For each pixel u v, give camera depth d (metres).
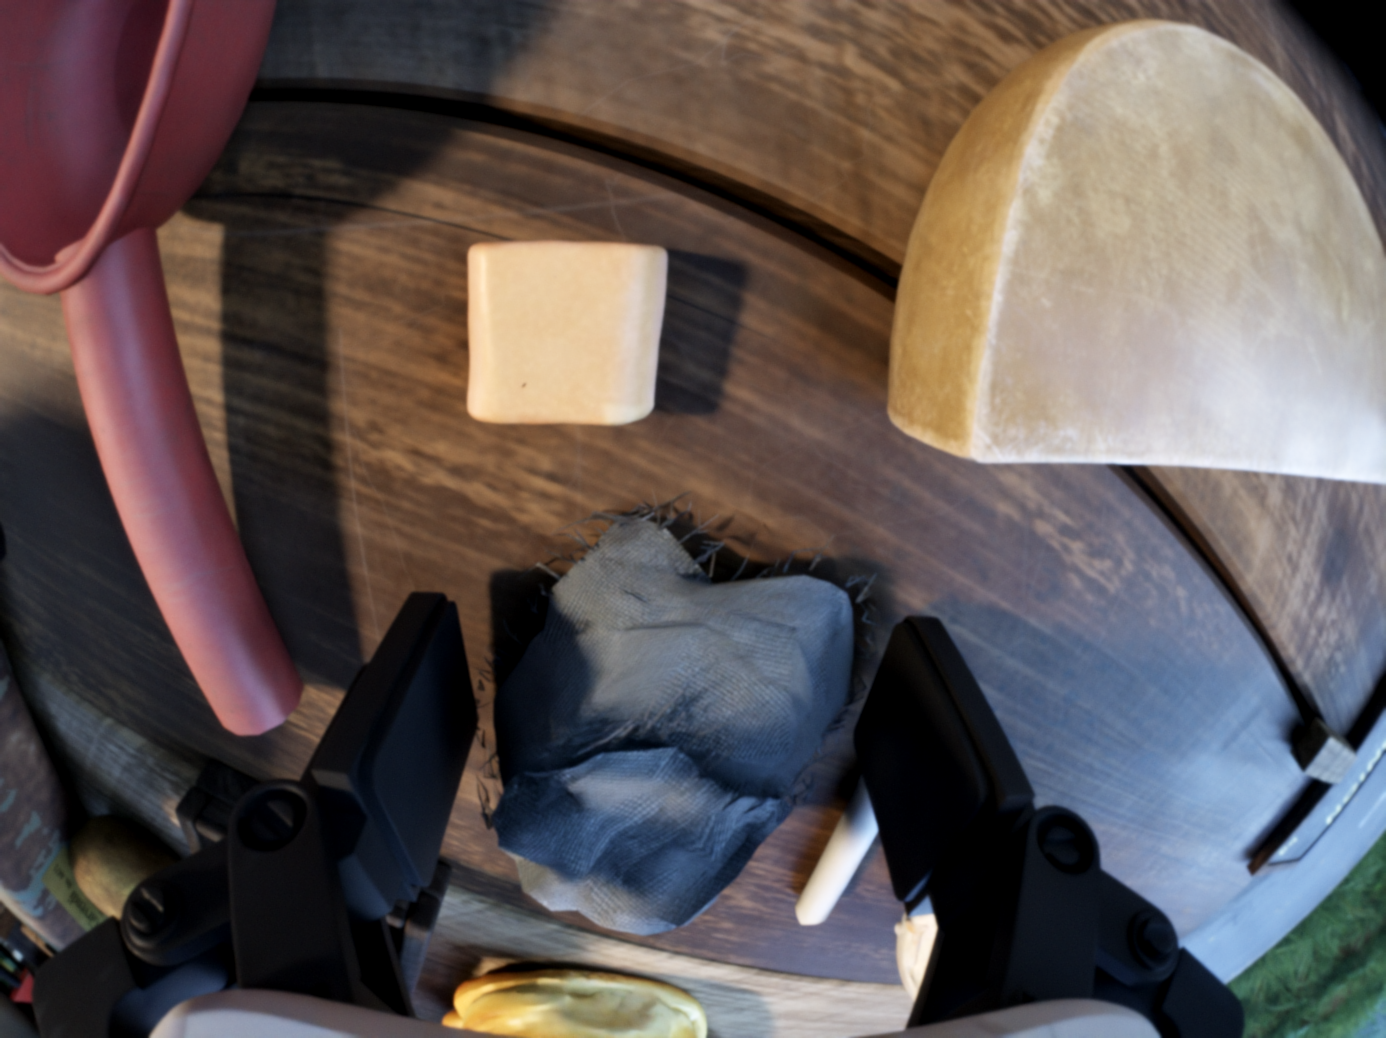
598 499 0.089
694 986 0.190
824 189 0.059
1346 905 1.716
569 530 0.093
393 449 0.087
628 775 0.075
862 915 0.152
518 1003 0.166
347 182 0.062
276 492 0.093
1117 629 0.089
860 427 0.078
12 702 0.121
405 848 0.069
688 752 0.078
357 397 0.083
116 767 0.166
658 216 0.064
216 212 0.063
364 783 0.061
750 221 0.064
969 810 0.060
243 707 0.098
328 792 0.060
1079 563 0.083
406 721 0.071
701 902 0.084
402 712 0.069
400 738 0.069
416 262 0.070
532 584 0.099
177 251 0.067
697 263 0.068
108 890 0.151
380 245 0.069
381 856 0.066
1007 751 0.061
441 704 0.085
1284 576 0.072
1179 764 0.108
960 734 0.065
